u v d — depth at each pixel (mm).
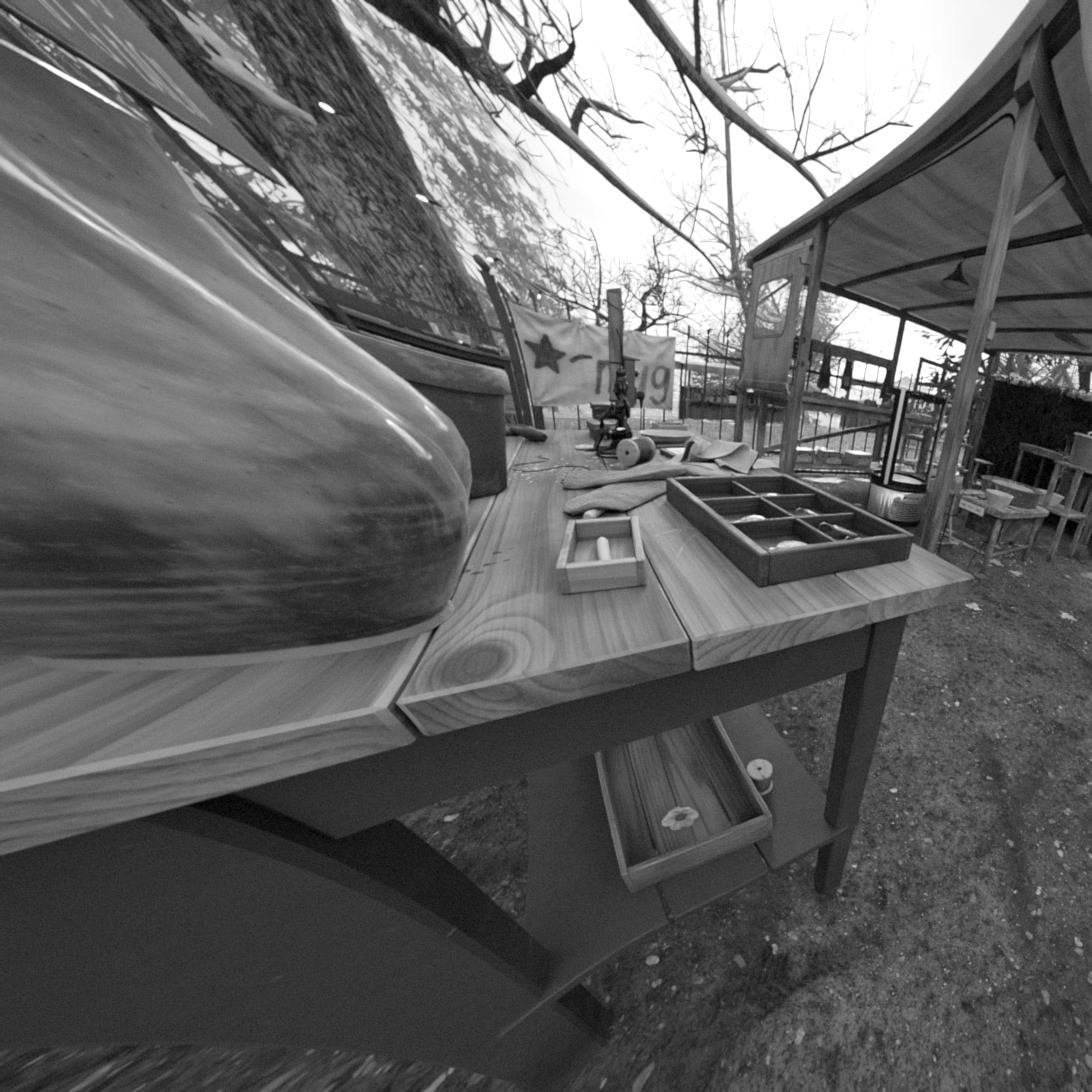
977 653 1720
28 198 115
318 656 149
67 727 122
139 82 251
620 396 565
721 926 631
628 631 214
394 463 139
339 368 189
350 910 203
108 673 137
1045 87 1118
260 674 140
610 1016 495
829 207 1966
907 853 862
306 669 143
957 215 1853
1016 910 761
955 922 725
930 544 1932
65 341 109
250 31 2653
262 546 123
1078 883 833
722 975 560
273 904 185
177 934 175
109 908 162
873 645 427
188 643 133
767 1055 489
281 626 137
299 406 126
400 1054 274
